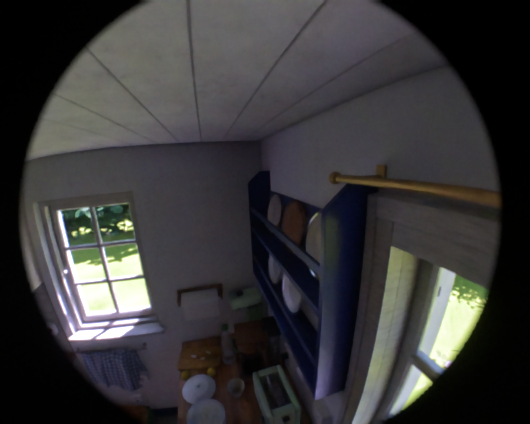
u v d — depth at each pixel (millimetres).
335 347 503
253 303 1319
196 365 1244
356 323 469
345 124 514
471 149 246
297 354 688
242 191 1337
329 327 481
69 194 1081
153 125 649
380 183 315
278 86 385
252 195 1171
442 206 274
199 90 381
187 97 414
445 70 254
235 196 1332
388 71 307
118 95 352
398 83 347
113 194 1200
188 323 1433
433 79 280
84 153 1062
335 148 568
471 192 188
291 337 766
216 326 1494
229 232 1372
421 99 310
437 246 275
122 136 780
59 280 1201
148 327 1375
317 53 260
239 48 242
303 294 569
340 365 526
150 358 1416
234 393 991
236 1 157
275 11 174
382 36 208
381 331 411
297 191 841
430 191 236
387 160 402
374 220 393
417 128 328
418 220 300
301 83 372
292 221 857
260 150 1312
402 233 336
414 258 389
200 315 1295
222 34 209
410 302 416
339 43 232
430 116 301
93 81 274
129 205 1287
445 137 283
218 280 1422
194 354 1330
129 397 1409
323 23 193
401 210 330
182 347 1404
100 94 331
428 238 289
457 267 246
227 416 940
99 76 262
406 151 357
